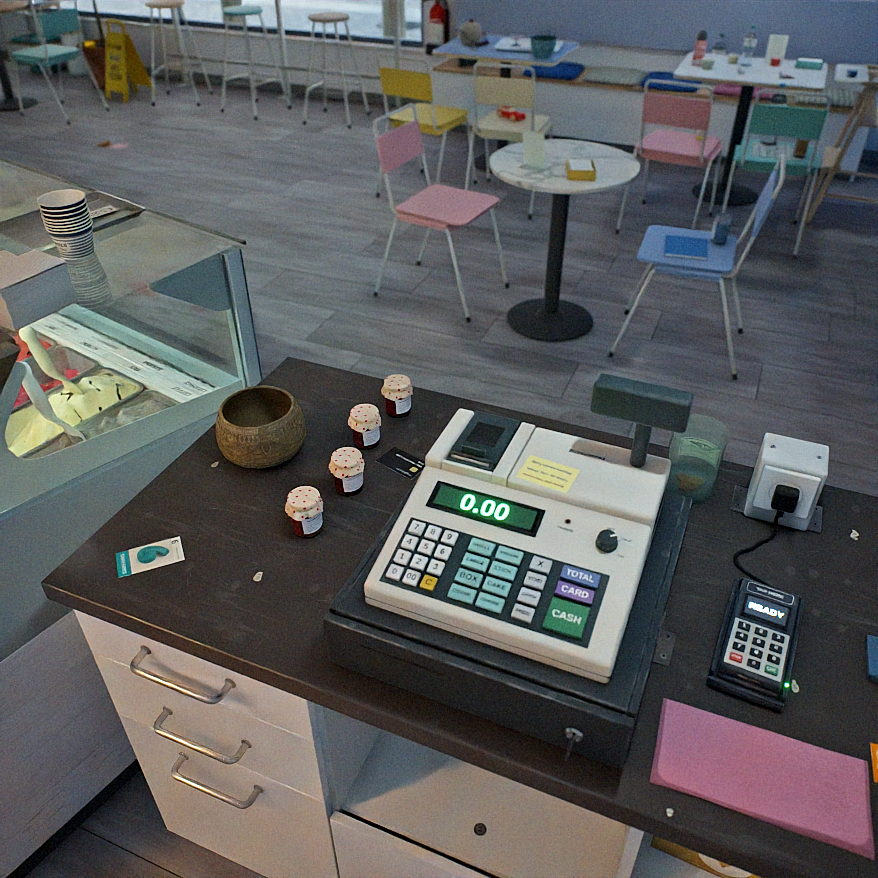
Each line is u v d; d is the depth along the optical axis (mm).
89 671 1667
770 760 985
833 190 5109
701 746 1000
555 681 955
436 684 1016
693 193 5032
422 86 4488
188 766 1471
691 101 4012
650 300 3910
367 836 1334
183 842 1814
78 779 1756
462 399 1614
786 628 1092
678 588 1212
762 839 910
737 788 955
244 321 1676
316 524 1283
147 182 5216
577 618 966
